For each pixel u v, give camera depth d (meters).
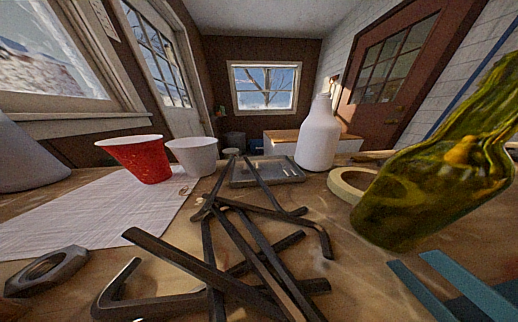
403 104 1.014
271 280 0.080
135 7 0.725
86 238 0.126
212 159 0.238
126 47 0.559
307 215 0.150
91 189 0.211
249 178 0.232
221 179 0.184
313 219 0.144
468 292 0.060
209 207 0.139
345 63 1.532
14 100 0.290
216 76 2.013
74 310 0.081
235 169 0.270
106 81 0.491
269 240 0.122
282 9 1.337
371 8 1.178
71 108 0.384
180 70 1.203
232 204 0.150
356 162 0.295
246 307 0.080
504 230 0.126
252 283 0.092
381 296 0.084
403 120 1.011
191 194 0.194
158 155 0.208
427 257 0.073
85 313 0.080
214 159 0.247
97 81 0.465
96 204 0.175
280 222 0.142
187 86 1.311
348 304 0.081
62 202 0.180
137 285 0.092
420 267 0.099
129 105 0.553
